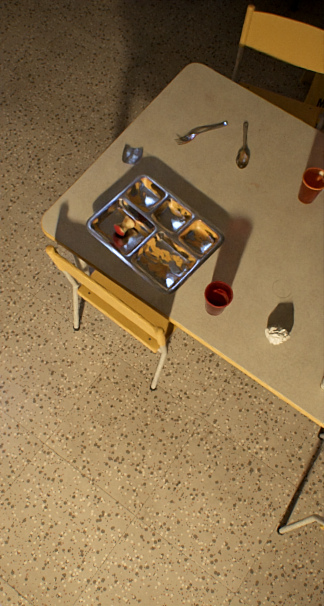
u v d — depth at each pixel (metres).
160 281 1.466
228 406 1.936
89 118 2.398
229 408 1.934
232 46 2.600
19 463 1.831
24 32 2.575
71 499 1.795
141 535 1.763
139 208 1.518
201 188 1.587
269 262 1.504
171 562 1.737
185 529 1.776
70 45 2.556
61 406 1.910
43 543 1.741
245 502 1.816
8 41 2.549
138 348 2.003
